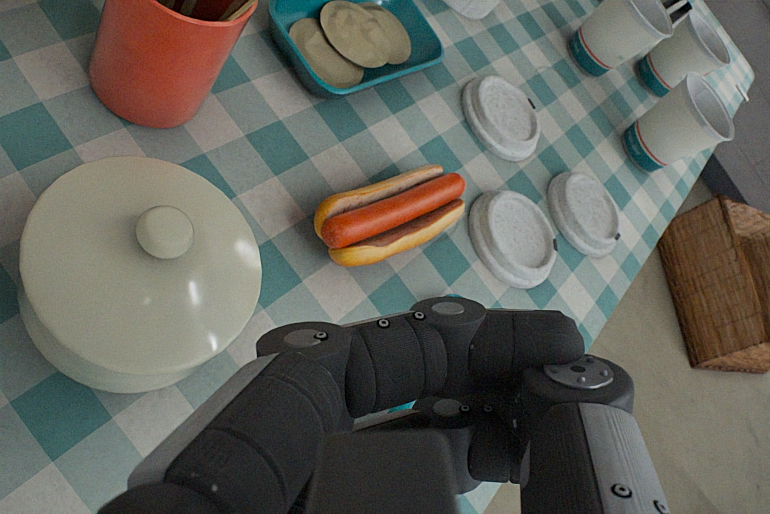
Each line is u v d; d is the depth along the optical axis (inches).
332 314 14.14
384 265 15.63
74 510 9.77
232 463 3.91
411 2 19.56
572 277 19.90
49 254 8.42
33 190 11.47
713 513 66.69
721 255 74.63
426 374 5.90
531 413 5.76
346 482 2.23
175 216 8.63
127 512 3.40
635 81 28.93
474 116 19.96
